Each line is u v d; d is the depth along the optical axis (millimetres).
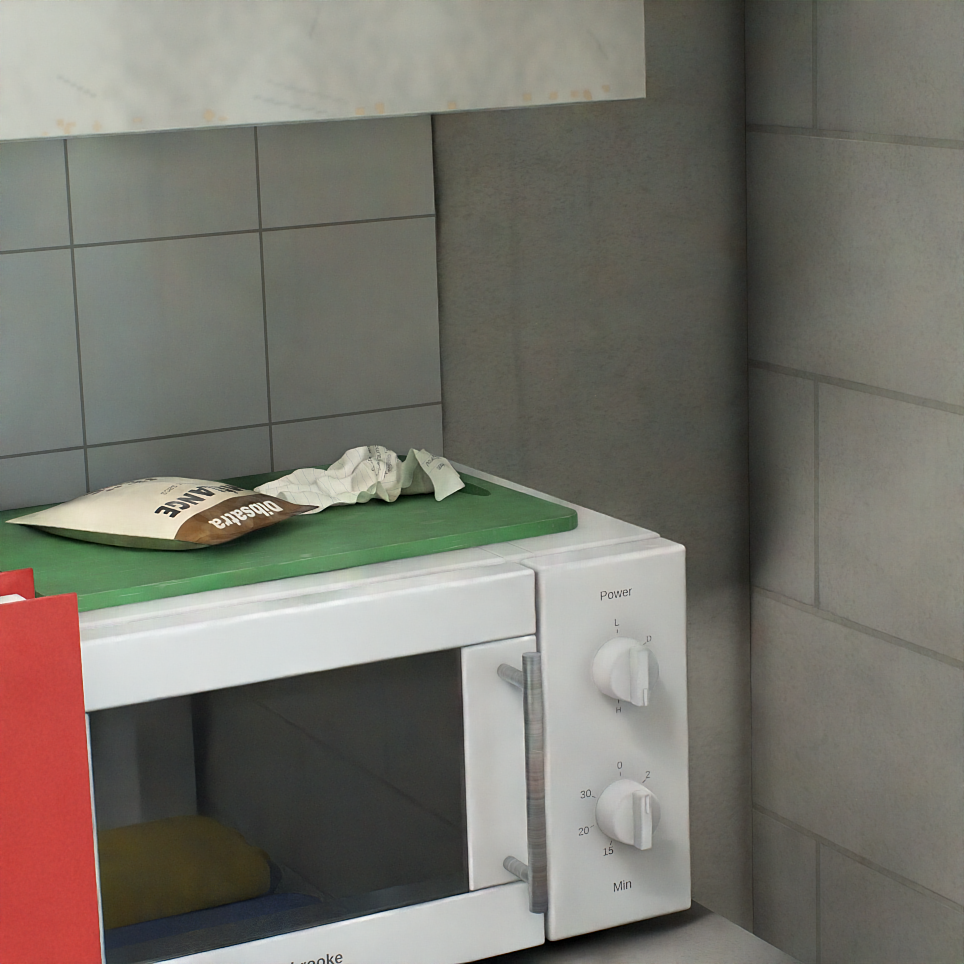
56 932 1388
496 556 1614
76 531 1628
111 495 1641
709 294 2115
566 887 1638
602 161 2044
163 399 1888
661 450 2119
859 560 2036
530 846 1571
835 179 2000
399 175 1948
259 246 1903
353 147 1926
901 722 2013
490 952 1618
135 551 1612
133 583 1529
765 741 2195
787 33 2033
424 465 1720
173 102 1513
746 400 2151
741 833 2227
